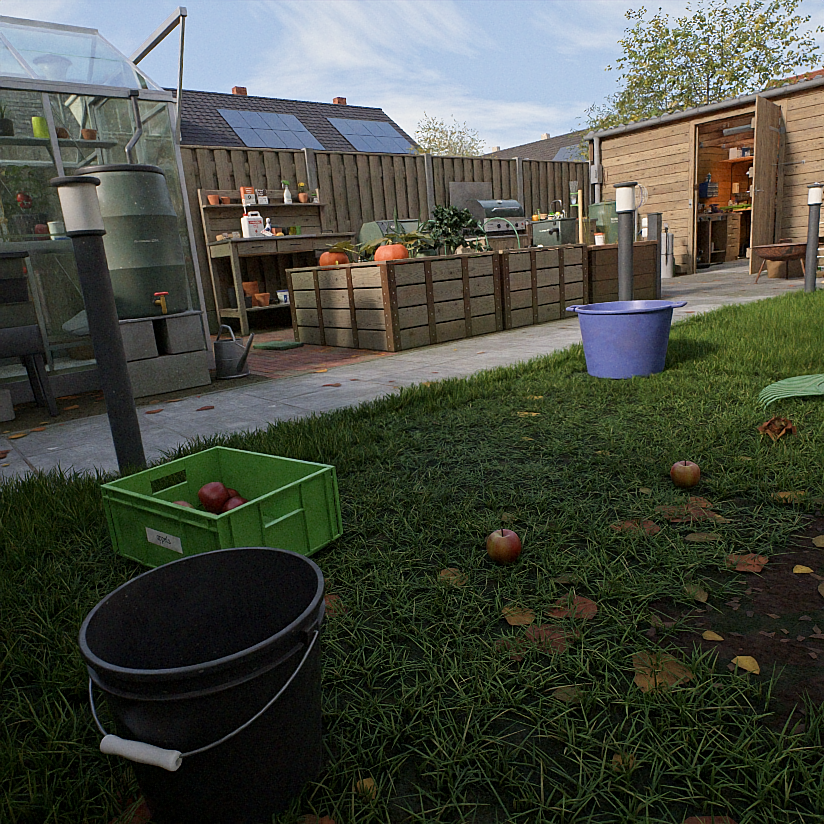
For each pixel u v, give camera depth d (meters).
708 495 1.406
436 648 0.958
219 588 0.823
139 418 2.761
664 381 2.516
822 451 1.606
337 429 2.184
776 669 0.849
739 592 1.036
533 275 4.838
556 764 0.714
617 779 0.673
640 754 0.728
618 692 0.831
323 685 0.891
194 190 6.203
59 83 3.288
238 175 6.463
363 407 2.430
